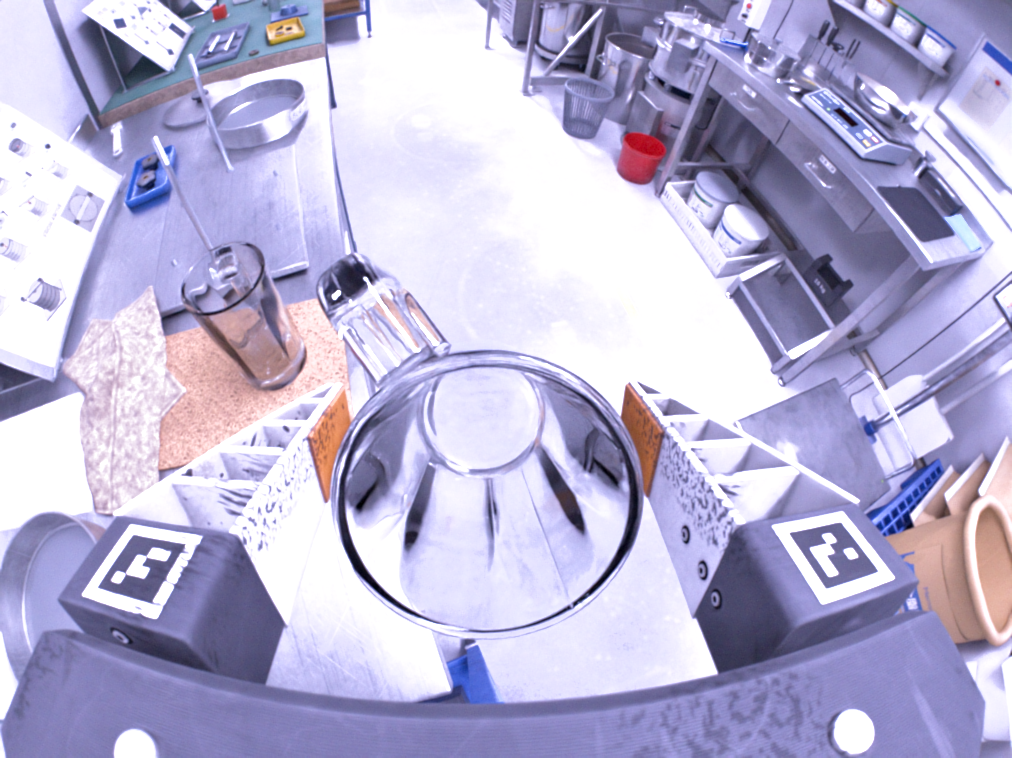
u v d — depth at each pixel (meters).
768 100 1.138
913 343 1.380
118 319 0.434
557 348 1.488
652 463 0.108
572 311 1.568
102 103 0.730
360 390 0.461
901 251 1.334
